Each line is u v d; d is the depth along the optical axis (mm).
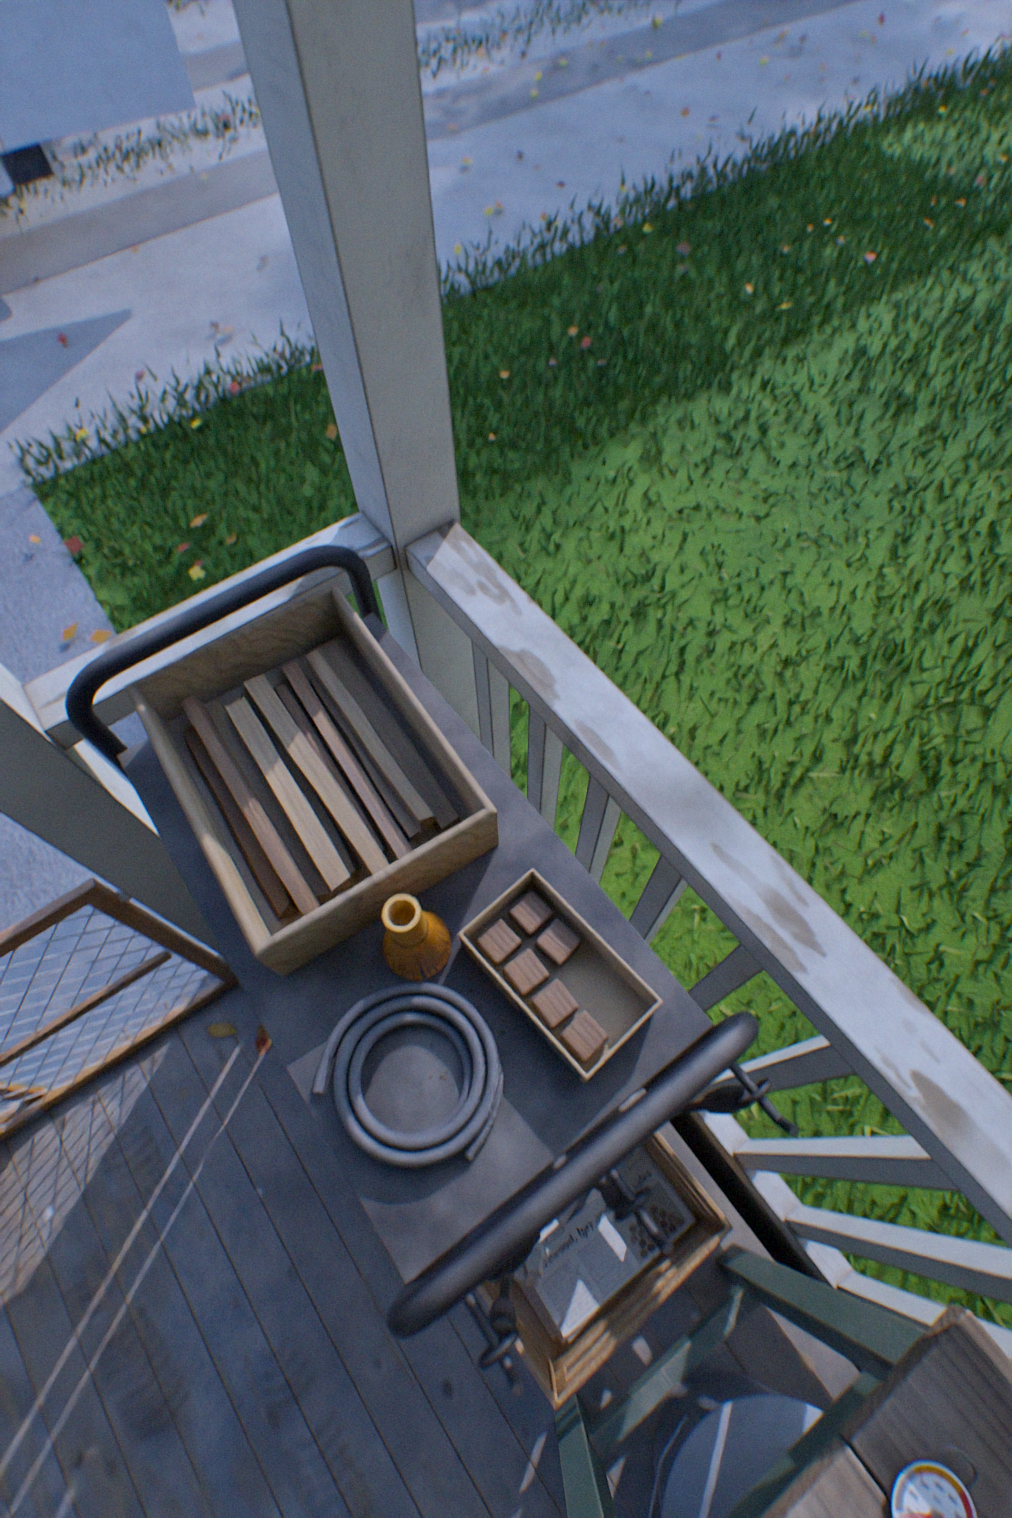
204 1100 1395
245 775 680
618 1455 1139
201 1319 1232
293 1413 1171
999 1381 573
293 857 640
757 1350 1199
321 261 590
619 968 598
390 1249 524
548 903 640
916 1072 573
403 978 615
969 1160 543
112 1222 1301
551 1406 1170
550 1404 1171
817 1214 1071
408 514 813
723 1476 914
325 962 622
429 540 849
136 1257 1275
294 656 761
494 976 581
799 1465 637
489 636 782
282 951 572
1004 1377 574
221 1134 1367
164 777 709
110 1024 1638
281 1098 1394
